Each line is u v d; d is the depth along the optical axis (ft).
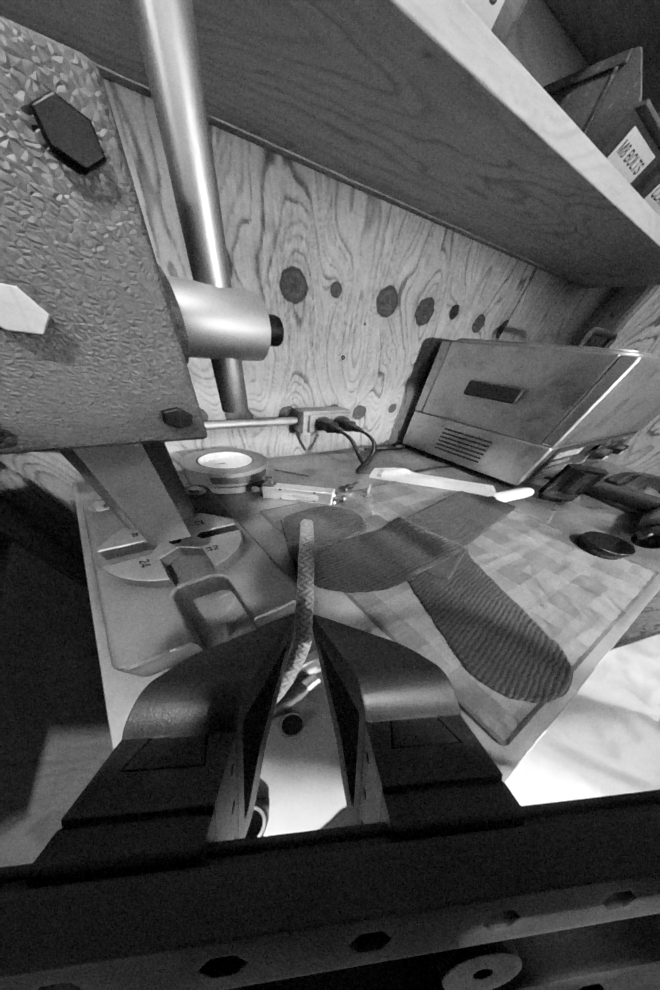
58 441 0.333
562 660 0.746
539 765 0.912
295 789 0.491
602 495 1.669
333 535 1.094
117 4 0.503
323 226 1.058
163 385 0.341
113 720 0.559
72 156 0.195
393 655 0.230
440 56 0.533
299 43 0.537
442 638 0.783
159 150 0.768
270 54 0.564
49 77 0.177
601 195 0.909
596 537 1.221
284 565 0.978
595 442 1.721
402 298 1.423
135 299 0.272
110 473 0.431
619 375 1.126
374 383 1.763
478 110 0.642
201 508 1.046
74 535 1.571
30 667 0.862
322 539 1.043
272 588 0.750
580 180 0.847
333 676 0.304
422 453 2.163
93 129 0.192
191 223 0.340
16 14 0.539
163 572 0.701
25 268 0.228
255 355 0.474
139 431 0.368
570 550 1.211
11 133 0.185
